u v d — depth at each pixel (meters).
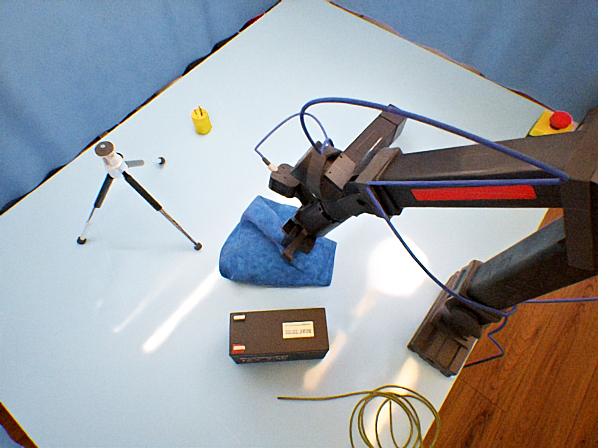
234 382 0.643
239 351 0.575
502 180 0.314
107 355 0.662
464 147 0.394
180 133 0.893
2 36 0.620
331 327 0.687
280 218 0.761
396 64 1.008
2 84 0.653
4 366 0.652
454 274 0.701
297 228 0.613
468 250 0.760
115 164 0.619
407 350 0.670
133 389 0.637
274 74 0.987
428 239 0.771
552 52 0.859
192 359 0.660
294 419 0.618
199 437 0.605
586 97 0.867
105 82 0.819
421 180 0.405
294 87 0.966
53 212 0.792
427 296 0.715
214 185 0.826
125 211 0.795
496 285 0.468
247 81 0.974
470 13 0.907
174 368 0.653
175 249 0.756
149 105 0.933
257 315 0.603
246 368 0.654
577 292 1.523
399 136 0.894
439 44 1.018
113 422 0.614
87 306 0.701
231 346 0.580
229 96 0.949
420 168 0.415
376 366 0.657
